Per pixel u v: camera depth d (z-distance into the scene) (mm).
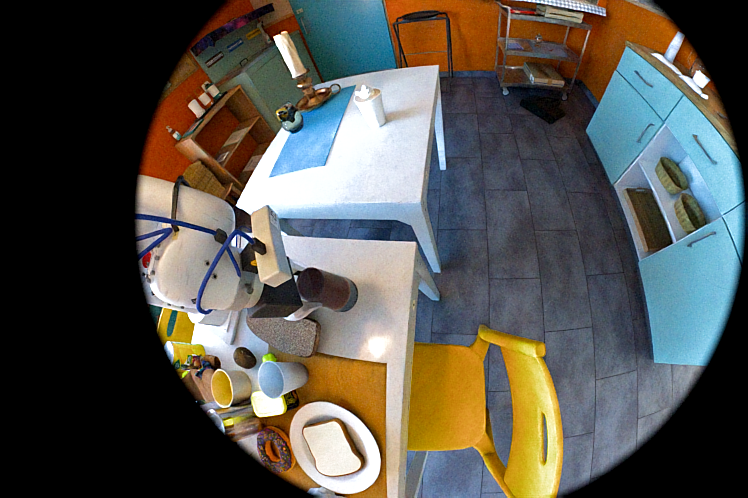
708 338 425
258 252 161
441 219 1321
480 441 438
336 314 385
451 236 1260
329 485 196
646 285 866
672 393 616
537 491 190
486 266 1155
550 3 1203
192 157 1044
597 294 999
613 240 1137
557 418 237
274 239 183
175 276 102
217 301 141
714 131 440
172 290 98
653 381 689
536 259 1143
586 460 563
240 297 166
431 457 683
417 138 609
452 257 1198
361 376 324
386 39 1788
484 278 1123
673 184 789
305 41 1730
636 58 780
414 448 437
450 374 555
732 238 399
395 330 366
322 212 584
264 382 254
